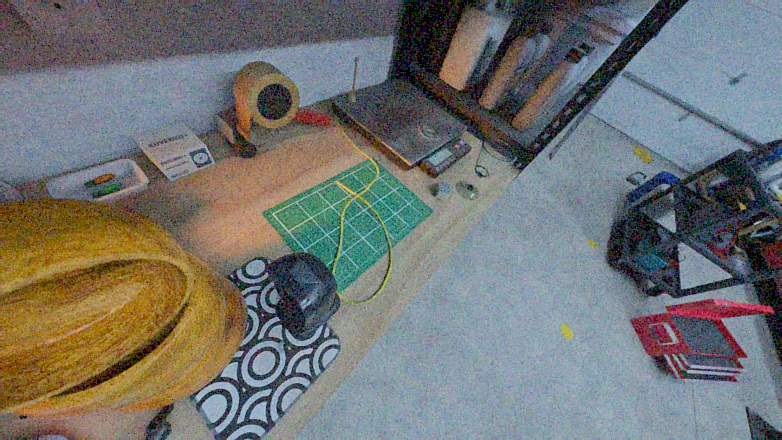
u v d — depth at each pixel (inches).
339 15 22.82
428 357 46.95
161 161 15.56
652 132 140.99
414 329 49.31
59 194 13.85
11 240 4.76
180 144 16.49
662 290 69.80
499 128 29.33
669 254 70.07
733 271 55.90
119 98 15.59
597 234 83.72
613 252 80.32
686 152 136.37
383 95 28.00
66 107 14.19
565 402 48.76
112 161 16.56
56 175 15.08
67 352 7.07
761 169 56.09
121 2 13.13
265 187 18.56
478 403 44.65
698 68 118.69
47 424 9.57
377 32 27.55
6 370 6.13
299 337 13.01
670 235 84.13
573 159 111.93
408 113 27.14
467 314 54.19
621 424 49.13
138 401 7.85
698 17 111.30
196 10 15.48
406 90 30.19
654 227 84.68
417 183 23.29
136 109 16.57
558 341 56.20
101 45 13.61
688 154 136.27
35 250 4.85
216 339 10.02
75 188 14.78
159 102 17.24
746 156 62.78
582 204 92.12
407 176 23.49
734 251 60.22
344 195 19.98
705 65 116.91
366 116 24.66
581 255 75.36
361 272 16.51
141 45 14.74
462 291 57.21
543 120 34.29
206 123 20.53
